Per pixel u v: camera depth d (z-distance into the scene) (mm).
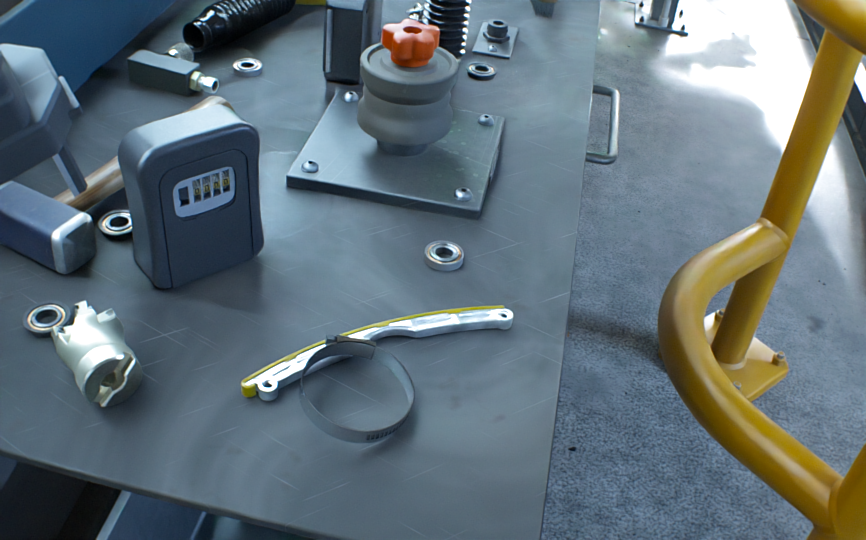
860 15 958
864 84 3027
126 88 901
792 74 3329
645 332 2075
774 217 1725
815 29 3656
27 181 759
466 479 557
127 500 1026
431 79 759
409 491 546
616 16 3568
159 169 606
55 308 629
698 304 1531
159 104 881
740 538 1639
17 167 378
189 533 1228
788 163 1659
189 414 576
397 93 760
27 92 373
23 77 376
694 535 1638
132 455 545
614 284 2203
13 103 351
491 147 847
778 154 2811
